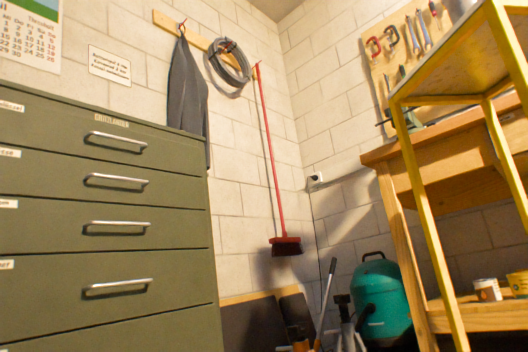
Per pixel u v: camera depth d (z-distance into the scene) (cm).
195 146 120.9
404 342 169.1
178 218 104.3
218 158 195.1
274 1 281.1
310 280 230.2
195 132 168.5
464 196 182.7
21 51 127.8
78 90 141.3
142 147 99.9
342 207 239.4
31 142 78.6
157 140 106.7
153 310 89.6
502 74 103.6
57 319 72.5
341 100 250.7
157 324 89.3
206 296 103.9
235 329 153.9
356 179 234.9
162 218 99.9
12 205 72.2
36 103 83.5
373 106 233.2
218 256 173.7
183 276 99.6
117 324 81.6
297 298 192.7
